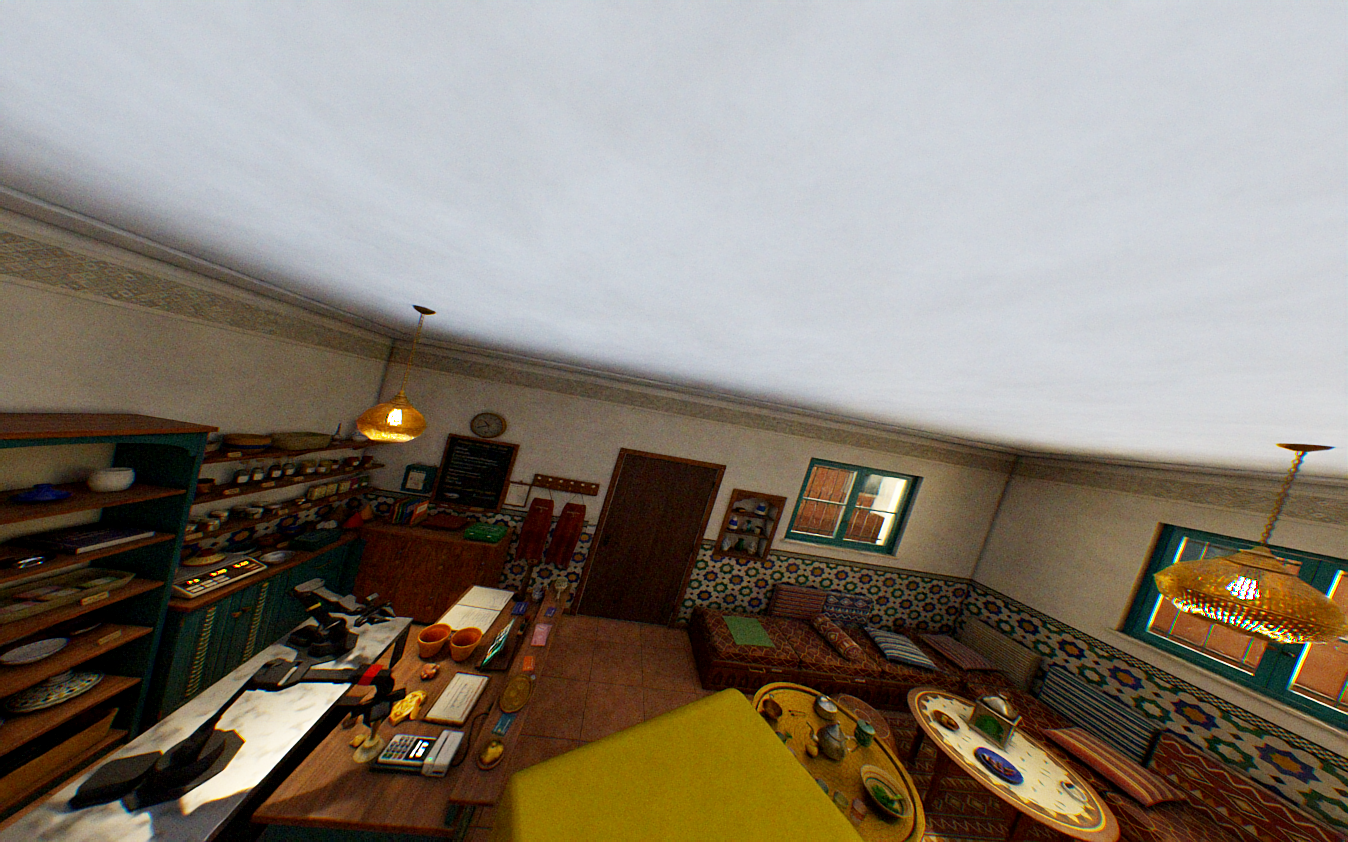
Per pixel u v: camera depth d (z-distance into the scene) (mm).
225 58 352
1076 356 718
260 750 1040
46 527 1233
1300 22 196
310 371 2039
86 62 391
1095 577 2363
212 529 1650
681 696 2213
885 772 1514
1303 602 993
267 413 1872
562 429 2754
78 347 1189
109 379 1280
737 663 2302
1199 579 1134
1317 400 723
